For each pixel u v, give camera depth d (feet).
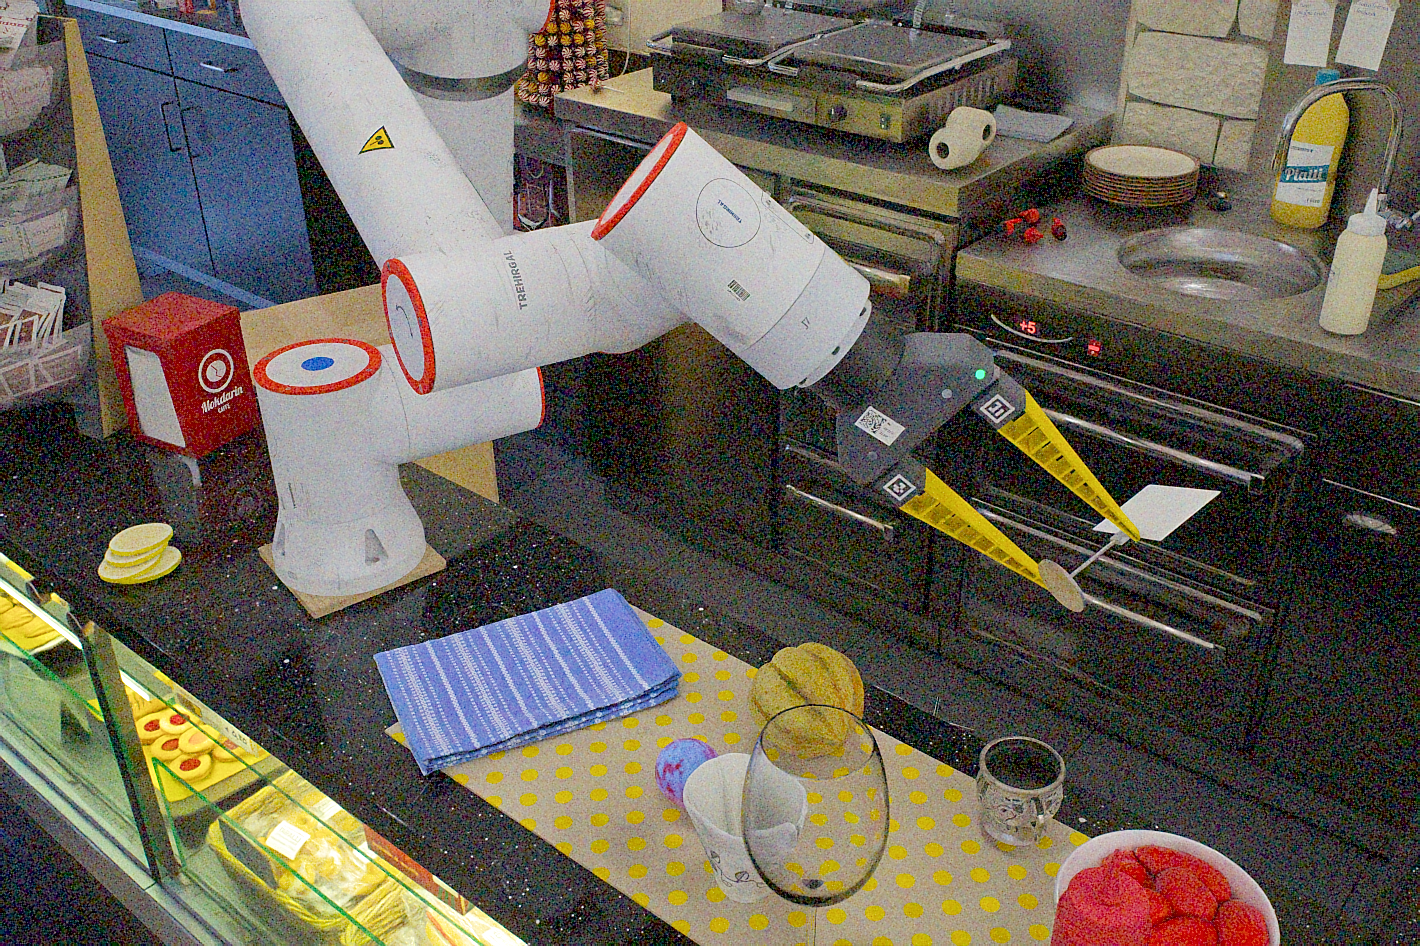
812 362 2.411
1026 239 7.443
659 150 2.390
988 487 7.814
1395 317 6.507
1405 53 7.184
